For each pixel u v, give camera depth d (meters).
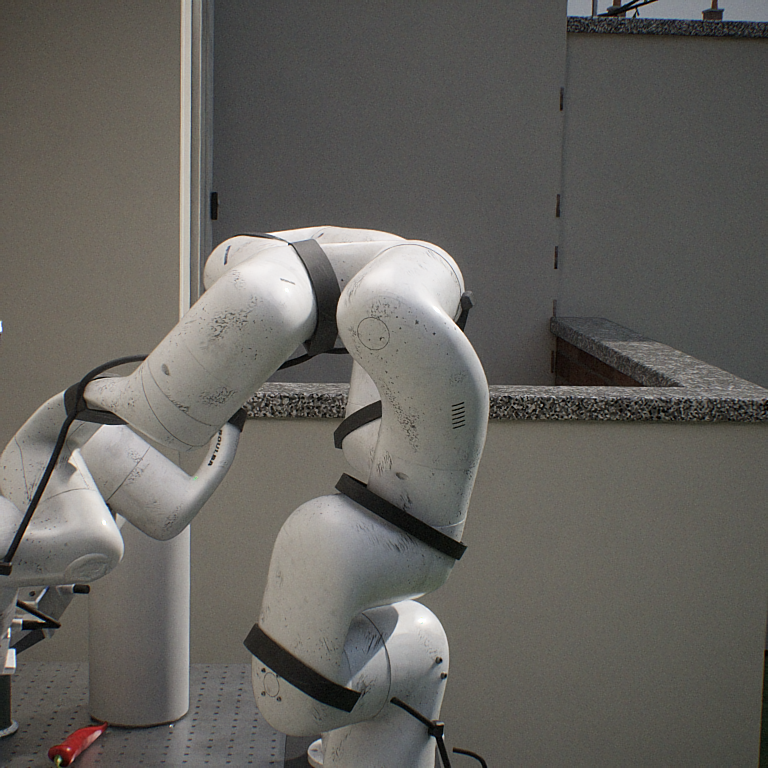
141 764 1.955
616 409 3.096
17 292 2.985
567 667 3.174
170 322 3.012
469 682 3.163
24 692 2.210
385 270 1.274
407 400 1.274
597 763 3.203
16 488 1.419
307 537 1.279
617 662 3.180
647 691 3.192
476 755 1.917
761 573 3.179
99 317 3.001
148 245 2.992
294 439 3.077
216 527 3.087
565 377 4.649
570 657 3.172
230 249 1.791
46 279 2.986
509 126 4.709
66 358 3.006
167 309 3.009
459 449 1.299
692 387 3.259
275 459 3.079
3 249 2.973
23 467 1.421
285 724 1.317
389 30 4.649
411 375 1.258
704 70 4.750
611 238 4.792
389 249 1.363
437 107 4.686
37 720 2.101
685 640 3.185
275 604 1.309
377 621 1.356
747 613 3.187
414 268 1.294
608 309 4.818
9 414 3.011
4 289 2.982
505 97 4.697
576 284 4.801
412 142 4.694
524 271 4.765
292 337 1.319
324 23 4.633
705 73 4.752
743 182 4.800
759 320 4.856
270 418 3.069
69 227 2.977
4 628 1.450
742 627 3.190
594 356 4.152
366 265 1.324
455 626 3.147
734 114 4.773
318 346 1.408
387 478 1.315
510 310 4.776
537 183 4.735
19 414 3.013
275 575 1.310
